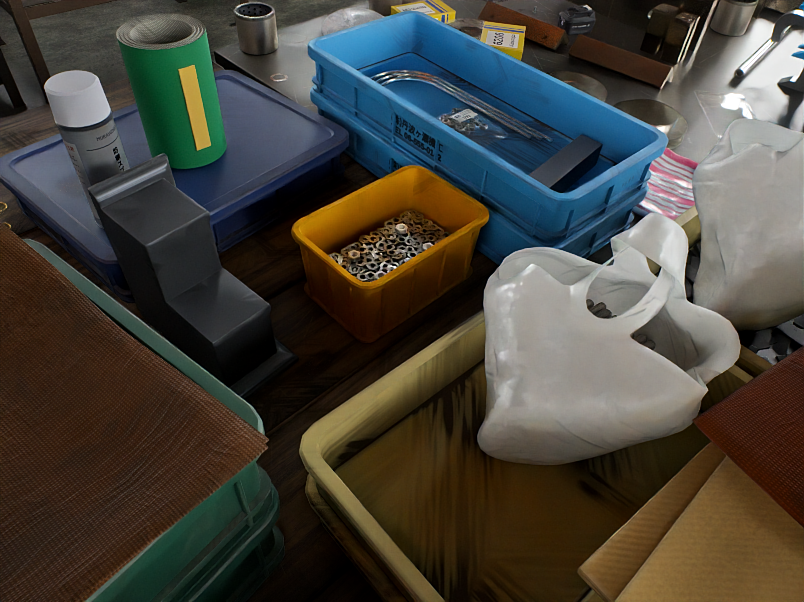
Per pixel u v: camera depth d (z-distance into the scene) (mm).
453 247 895
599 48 1542
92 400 520
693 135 1342
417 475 651
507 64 1139
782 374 564
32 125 1239
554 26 1595
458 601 566
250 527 557
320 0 3335
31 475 477
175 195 765
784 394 548
